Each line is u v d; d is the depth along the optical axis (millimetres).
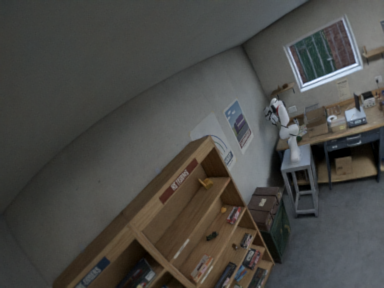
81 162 831
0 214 301
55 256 559
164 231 1106
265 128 2384
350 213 1237
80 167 821
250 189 1876
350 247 939
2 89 121
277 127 2729
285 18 1731
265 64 2342
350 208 1284
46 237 555
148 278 711
